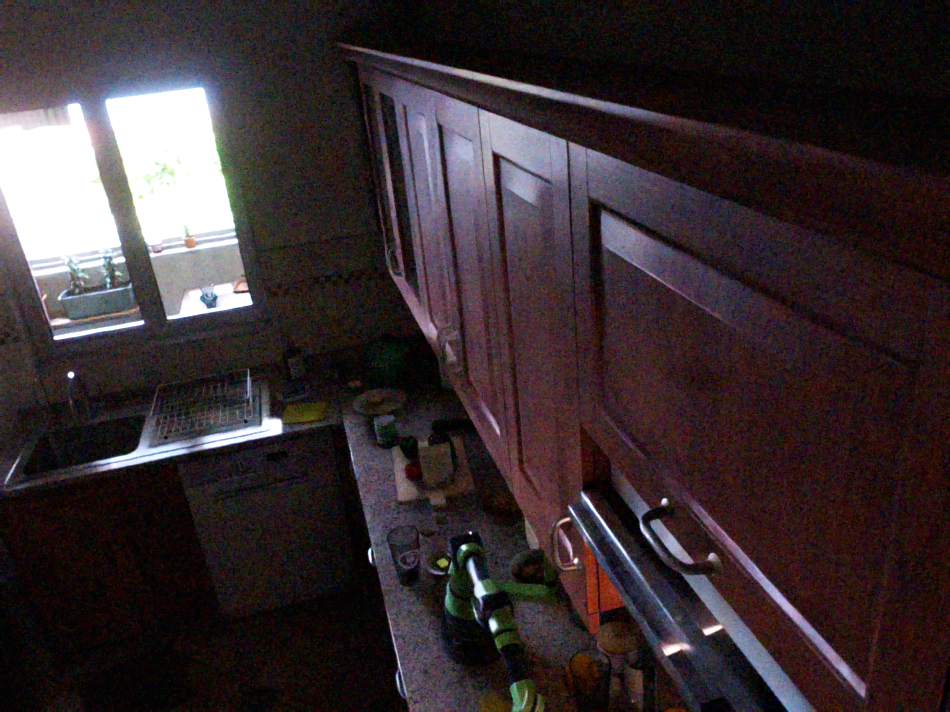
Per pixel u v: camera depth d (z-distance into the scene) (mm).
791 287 541
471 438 2821
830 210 465
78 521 2976
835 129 697
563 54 1733
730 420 661
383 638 3206
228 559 3188
